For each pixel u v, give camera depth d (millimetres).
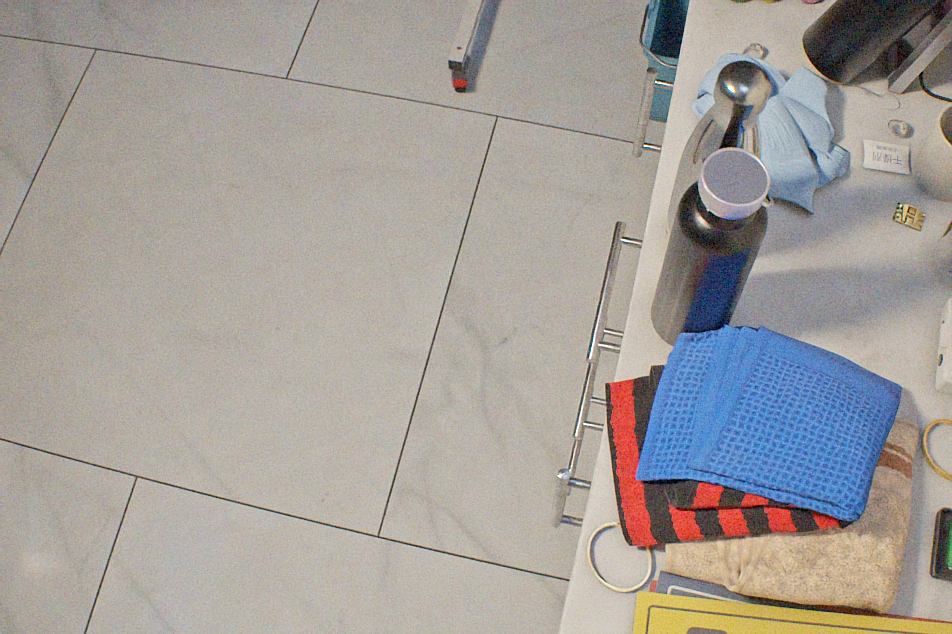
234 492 1865
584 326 1979
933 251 1127
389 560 1816
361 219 2070
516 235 2053
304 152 2131
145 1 2294
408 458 1886
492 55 2217
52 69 2228
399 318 1989
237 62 2221
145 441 1902
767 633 966
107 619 1777
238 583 1802
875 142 1176
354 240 2053
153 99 2189
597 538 1013
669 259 984
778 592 950
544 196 2085
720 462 960
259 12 2273
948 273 1093
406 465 1881
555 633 1765
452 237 2053
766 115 1142
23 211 2091
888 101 1203
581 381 1938
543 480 1868
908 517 992
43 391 1940
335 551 1823
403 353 1962
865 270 1118
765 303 1105
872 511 981
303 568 1812
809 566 962
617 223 1298
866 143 1175
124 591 1796
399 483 1869
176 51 2237
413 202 2083
